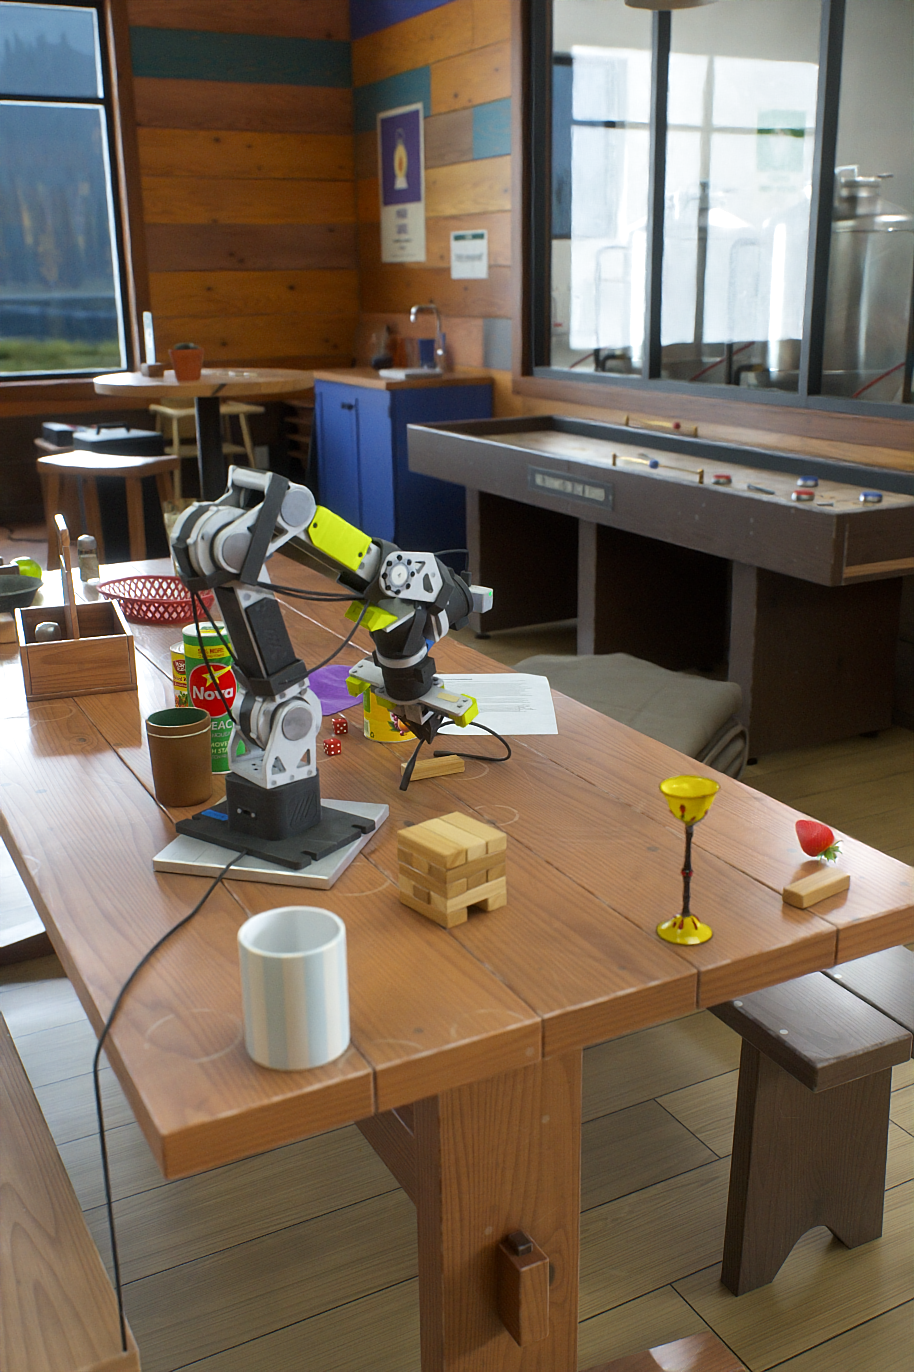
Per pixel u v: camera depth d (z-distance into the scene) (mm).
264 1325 1758
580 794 1551
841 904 1273
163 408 6343
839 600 3689
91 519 4679
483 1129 1339
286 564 2813
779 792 3524
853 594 3708
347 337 7056
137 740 1754
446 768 1614
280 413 6990
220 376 4008
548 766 1640
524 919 1253
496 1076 1330
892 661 3849
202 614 2370
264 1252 1890
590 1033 1118
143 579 2692
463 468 4773
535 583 5062
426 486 5879
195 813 1512
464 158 5834
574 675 3488
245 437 6463
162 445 5495
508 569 4990
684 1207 1968
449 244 6070
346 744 1727
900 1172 2037
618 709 3245
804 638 3663
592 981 1141
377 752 1697
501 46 5431
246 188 6613
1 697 1944
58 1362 1130
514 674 2016
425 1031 1070
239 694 1386
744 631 3607
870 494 3528
